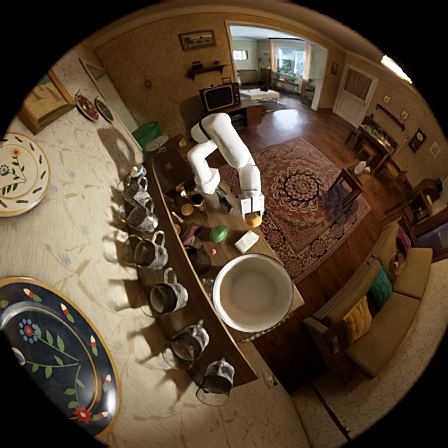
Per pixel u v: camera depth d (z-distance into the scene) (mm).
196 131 364
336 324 741
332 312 826
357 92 1085
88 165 263
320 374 791
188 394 170
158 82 986
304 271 1337
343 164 1722
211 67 968
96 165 310
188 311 296
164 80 999
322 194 1589
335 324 745
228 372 203
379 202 1387
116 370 92
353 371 482
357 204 1455
